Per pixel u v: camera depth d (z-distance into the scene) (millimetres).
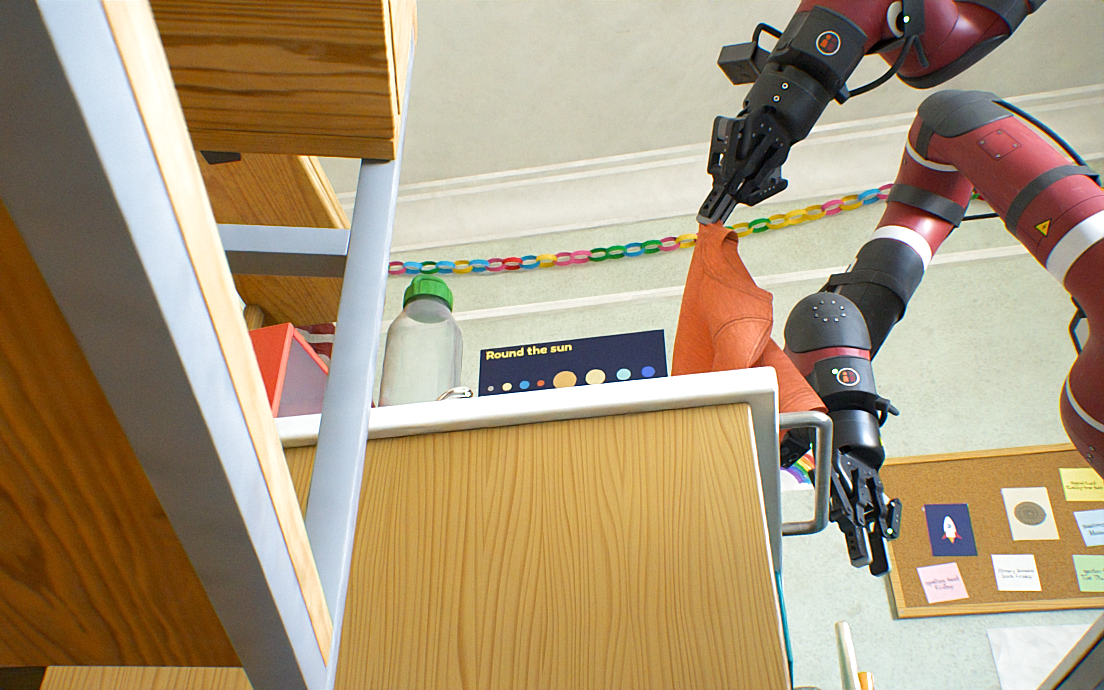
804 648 2606
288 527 379
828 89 1061
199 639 452
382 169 685
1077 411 1292
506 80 3299
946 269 3208
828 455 809
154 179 226
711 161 1053
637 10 3094
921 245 1464
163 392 260
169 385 257
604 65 3251
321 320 1201
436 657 668
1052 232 1249
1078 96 3324
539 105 3378
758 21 3124
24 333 279
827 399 1145
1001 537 2669
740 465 708
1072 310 3038
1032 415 2865
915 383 2992
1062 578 2581
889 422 2933
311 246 641
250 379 315
